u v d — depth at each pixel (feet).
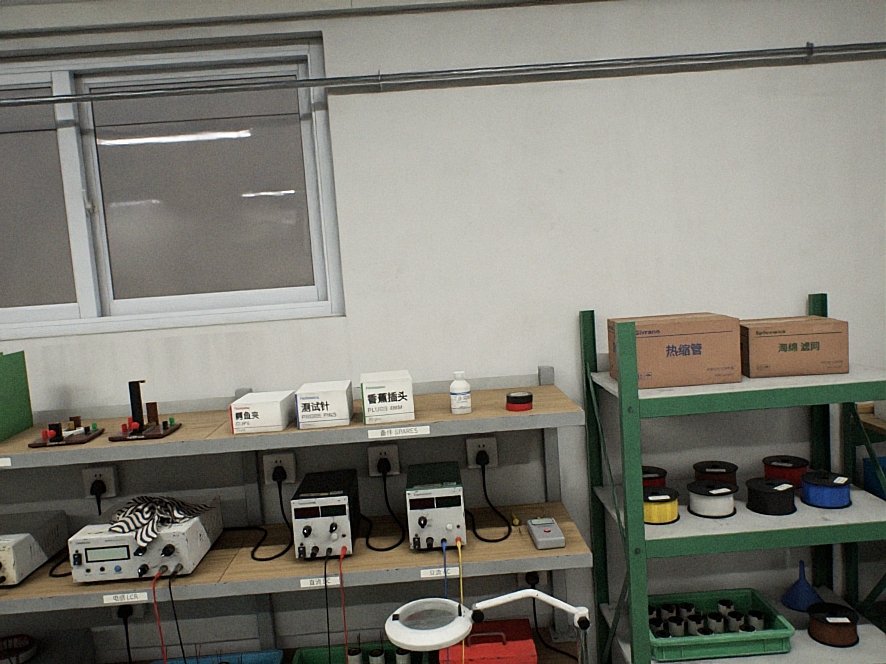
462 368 6.855
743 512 5.979
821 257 6.859
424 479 5.987
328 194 6.860
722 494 5.864
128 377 6.769
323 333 6.785
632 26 6.607
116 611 6.710
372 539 6.139
